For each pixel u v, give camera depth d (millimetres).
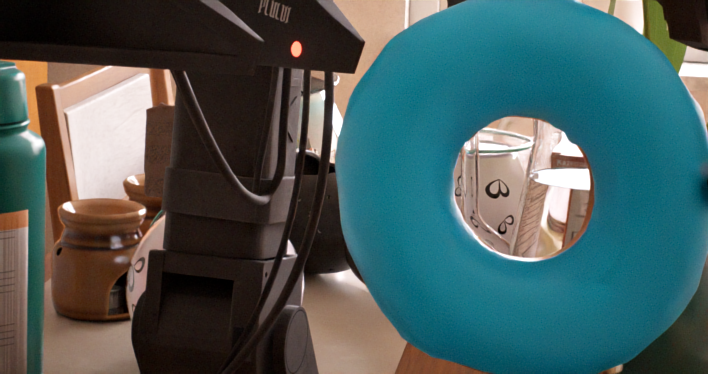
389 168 436
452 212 441
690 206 434
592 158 441
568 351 435
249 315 853
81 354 1310
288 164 888
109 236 1389
